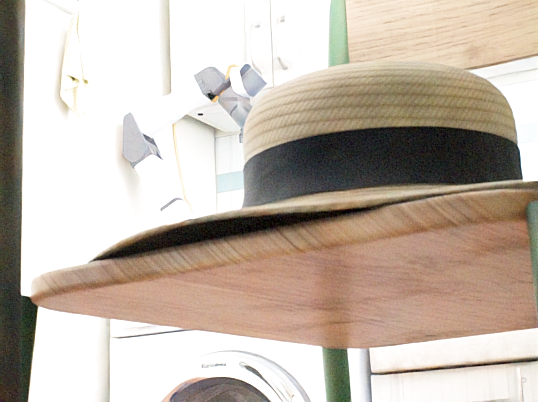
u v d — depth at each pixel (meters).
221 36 3.485
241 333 0.950
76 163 3.147
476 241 0.662
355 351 2.828
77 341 3.040
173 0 3.570
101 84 3.297
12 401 0.701
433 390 2.760
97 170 3.222
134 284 0.739
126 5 3.462
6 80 0.739
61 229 3.052
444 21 1.148
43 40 3.104
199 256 0.705
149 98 3.494
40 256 2.965
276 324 0.913
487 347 2.695
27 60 3.035
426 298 0.831
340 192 0.753
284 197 0.771
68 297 0.771
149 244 0.761
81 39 3.178
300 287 0.772
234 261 0.693
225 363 2.871
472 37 1.132
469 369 2.735
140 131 3.274
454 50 1.138
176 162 3.568
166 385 2.928
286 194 0.772
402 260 0.703
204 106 3.508
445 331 0.986
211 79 3.245
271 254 0.680
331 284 0.766
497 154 0.792
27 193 2.958
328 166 0.767
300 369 2.843
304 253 0.674
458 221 0.624
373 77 0.780
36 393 2.876
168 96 3.291
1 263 0.715
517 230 0.640
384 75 0.780
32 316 0.792
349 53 1.184
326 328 0.943
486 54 1.123
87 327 3.084
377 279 0.757
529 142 3.355
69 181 3.110
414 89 0.777
